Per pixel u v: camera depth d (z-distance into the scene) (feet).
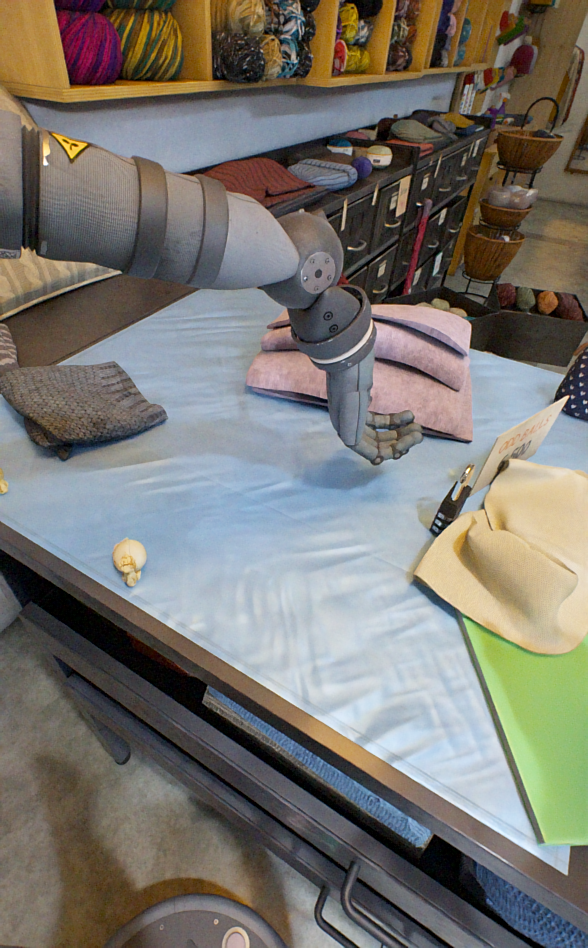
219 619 1.330
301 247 0.990
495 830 0.999
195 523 1.585
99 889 3.343
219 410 2.064
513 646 1.273
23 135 0.737
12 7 2.444
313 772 1.683
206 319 2.709
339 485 1.750
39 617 2.042
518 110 15.230
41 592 2.168
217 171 3.857
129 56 3.038
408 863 1.483
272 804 1.686
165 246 0.866
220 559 1.481
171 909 2.759
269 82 4.021
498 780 1.067
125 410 1.937
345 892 1.503
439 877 1.598
